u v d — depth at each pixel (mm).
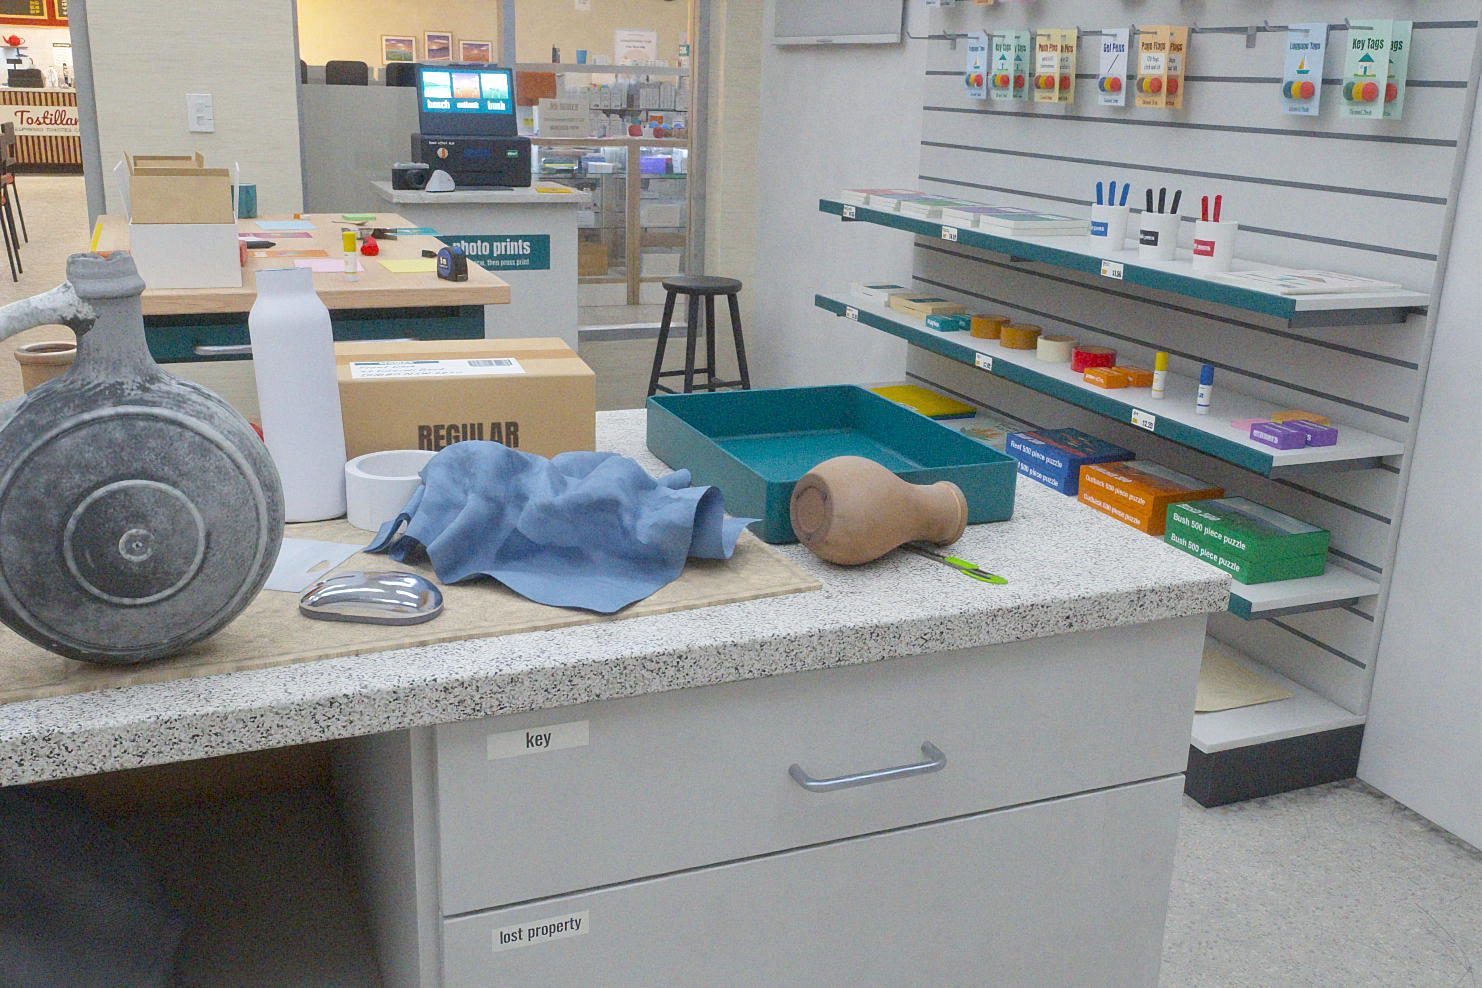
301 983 1286
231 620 953
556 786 1019
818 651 1053
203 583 904
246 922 1374
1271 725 2697
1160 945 1319
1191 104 3046
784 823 1108
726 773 1073
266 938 1350
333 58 18788
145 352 888
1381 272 2607
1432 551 2584
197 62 4363
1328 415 2756
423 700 940
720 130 5261
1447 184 2458
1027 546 1251
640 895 1074
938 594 1127
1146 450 3284
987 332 3503
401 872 1097
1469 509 2502
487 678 954
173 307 2566
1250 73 2876
